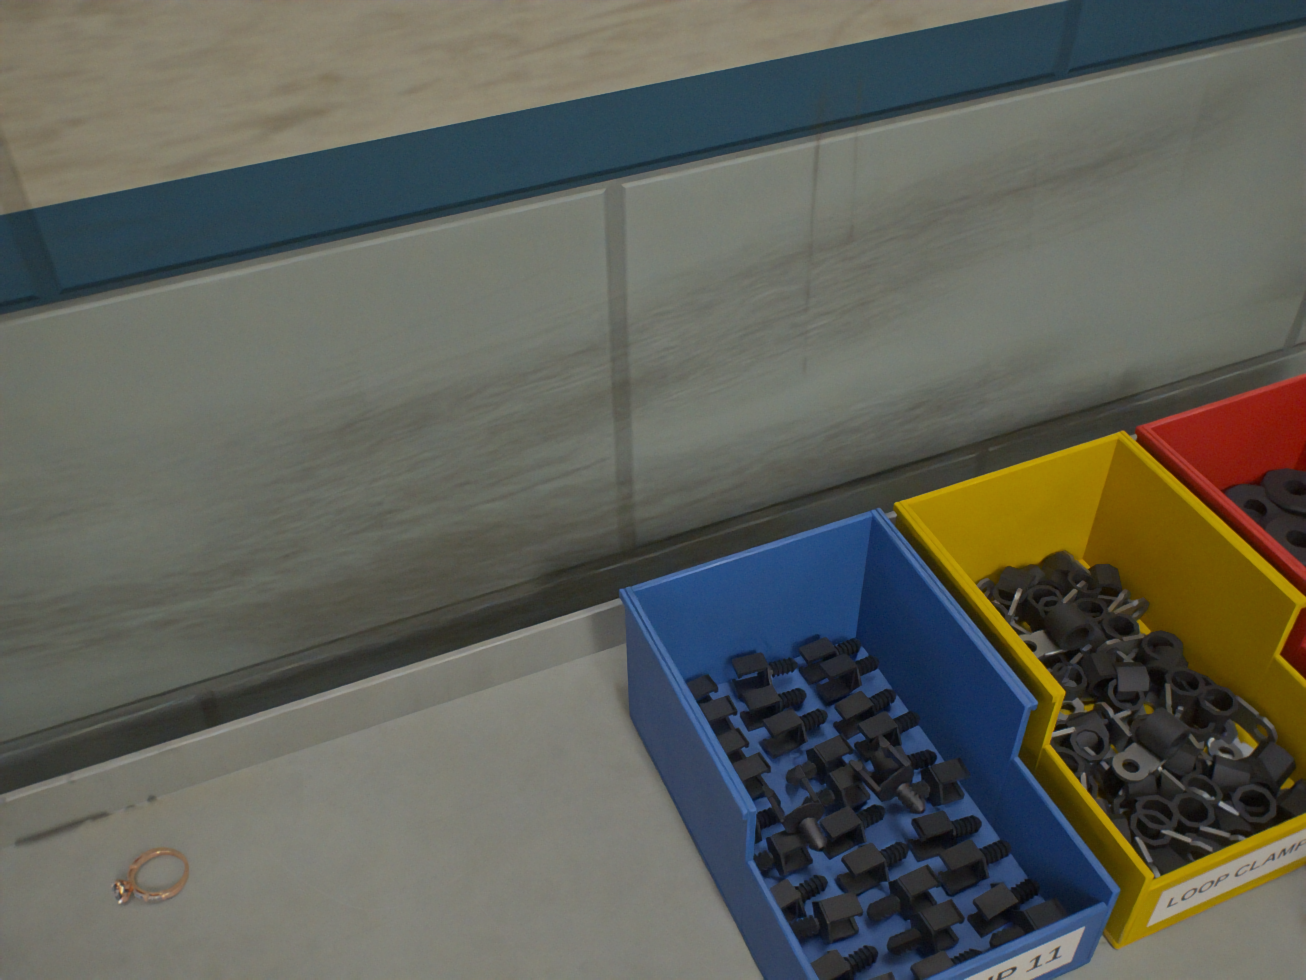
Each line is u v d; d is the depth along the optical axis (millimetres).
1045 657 527
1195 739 496
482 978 443
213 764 500
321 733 513
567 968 445
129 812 494
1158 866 447
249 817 491
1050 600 537
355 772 506
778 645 529
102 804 490
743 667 512
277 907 464
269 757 510
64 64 393
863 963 430
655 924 456
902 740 508
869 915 444
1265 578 475
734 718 517
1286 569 479
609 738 516
